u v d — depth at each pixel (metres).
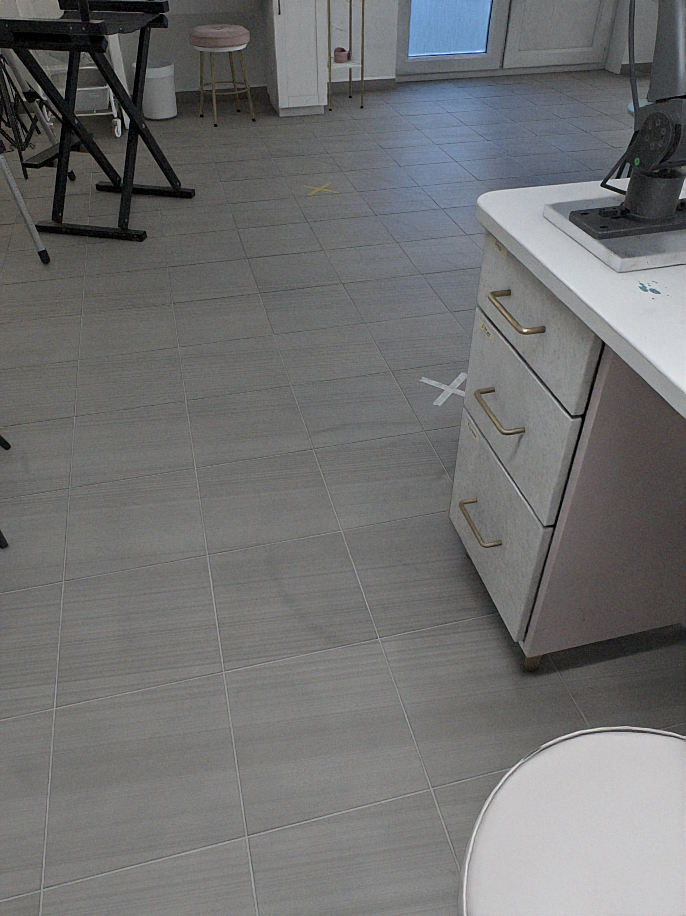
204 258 2.692
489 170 3.468
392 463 1.756
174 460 1.768
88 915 0.998
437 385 2.020
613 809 0.585
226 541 1.553
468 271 2.595
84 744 1.193
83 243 2.805
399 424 1.879
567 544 1.035
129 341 2.218
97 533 1.574
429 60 4.869
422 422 1.886
